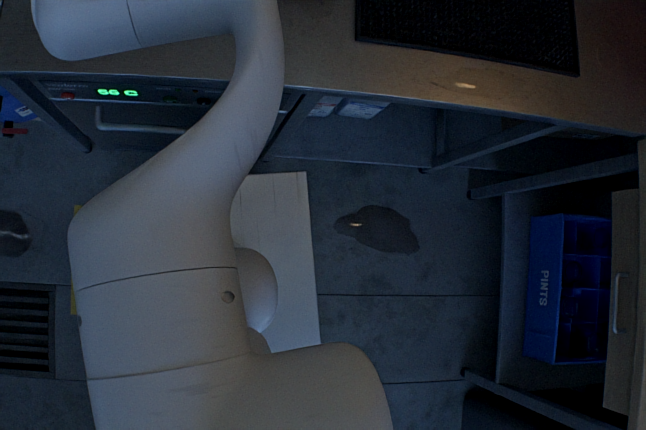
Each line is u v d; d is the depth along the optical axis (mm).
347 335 1799
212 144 249
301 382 238
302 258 874
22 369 1568
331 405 229
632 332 1085
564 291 1627
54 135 1623
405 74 919
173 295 232
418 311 1857
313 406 229
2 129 1442
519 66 969
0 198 1576
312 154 1678
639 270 1050
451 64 939
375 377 252
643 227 1045
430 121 1769
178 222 241
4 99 1275
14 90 940
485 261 1921
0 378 1546
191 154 244
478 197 1834
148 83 881
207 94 941
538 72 980
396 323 1838
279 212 870
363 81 901
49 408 1576
